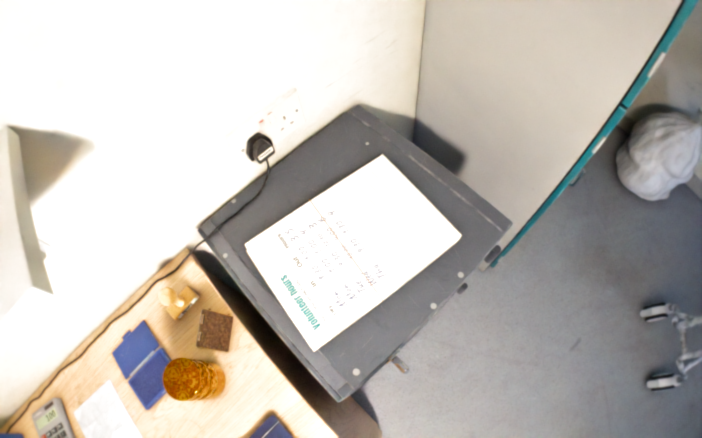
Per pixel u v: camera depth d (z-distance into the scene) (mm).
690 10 266
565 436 993
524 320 1201
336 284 539
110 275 533
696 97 1065
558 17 439
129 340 559
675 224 1282
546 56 510
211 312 530
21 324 181
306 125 664
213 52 413
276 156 665
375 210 588
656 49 347
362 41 601
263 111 550
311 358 505
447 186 613
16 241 193
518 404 1072
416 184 618
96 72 315
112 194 440
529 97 605
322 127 705
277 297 547
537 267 1282
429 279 543
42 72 265
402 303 530
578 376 1081
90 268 488
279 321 534
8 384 456
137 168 447
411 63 765
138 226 518
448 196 602
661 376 946
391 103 830
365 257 554
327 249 565
